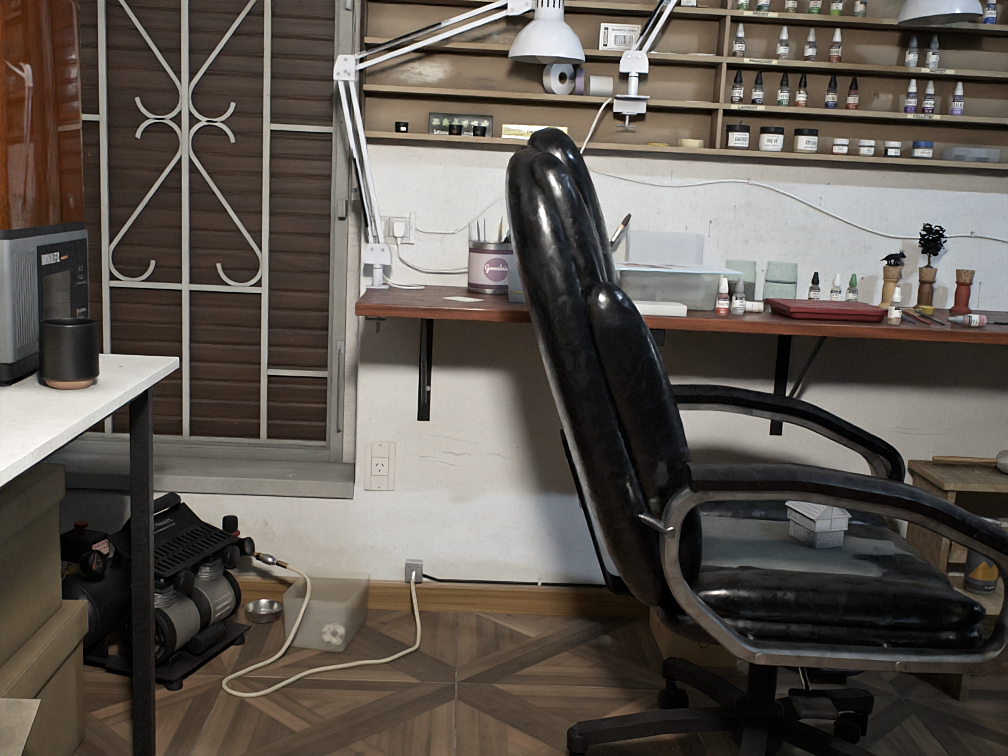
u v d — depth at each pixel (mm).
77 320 1627
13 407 1458
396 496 2657
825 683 2408
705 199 2548
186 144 2693
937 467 2561
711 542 1856
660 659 2488
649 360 1574
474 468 2650
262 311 2774
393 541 2678
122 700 2176
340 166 2675
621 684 2354
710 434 2653
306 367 2829
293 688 2262
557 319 1556
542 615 2707
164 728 2076
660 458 1597
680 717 1923
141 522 1847
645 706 2260
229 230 2757
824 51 2490
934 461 2619
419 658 2432
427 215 2535
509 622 2654
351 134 2385
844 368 2633
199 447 2793
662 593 1644
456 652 2475
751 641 1597
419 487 2655
